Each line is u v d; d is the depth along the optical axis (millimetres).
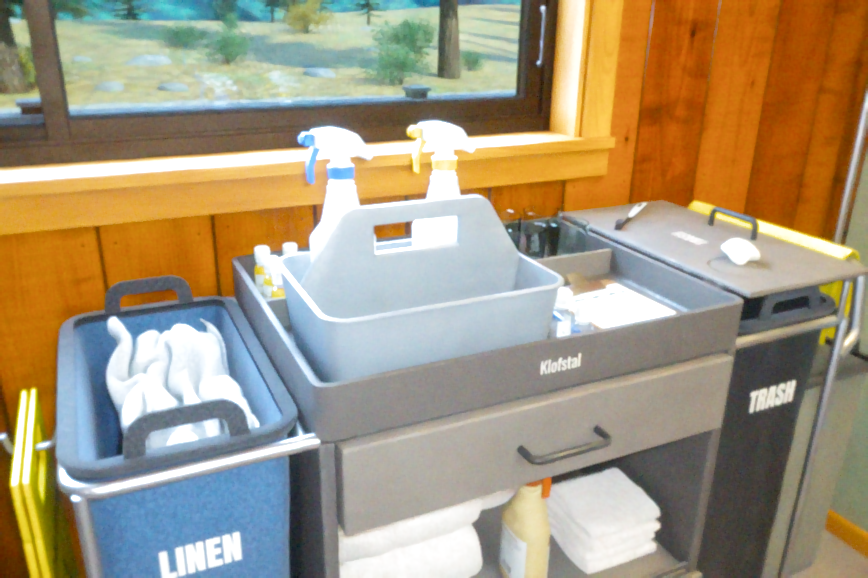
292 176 1242
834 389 1705
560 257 1252
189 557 832
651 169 1588
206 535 843
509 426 912
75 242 1143
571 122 1474
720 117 1622
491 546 1256
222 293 1272
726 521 1280
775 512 1339
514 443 925
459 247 979
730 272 1127
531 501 1104
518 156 1419
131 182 1126
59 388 894
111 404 1151
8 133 1175
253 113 1291
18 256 1116
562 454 916
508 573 1163
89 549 749
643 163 1573
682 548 1218
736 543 1321
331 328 820
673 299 1172
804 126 1744
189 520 826
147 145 1228
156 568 829
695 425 1068
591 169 1504
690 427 1064
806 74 1689
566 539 1226
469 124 1470
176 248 1213
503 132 1509
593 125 1468
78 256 1152
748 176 1721
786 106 1697
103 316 1129
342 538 1032
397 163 1303
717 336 1040
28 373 1179
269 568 893
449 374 859
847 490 2031
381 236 1365
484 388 889
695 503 1174
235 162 1202
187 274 1235
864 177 1858
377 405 831
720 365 1046
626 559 1219
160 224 1189
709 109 1600
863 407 1951
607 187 1554
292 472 985
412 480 875
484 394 892
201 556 838
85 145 1188
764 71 1632
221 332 1179
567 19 1438
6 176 1085
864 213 1872
